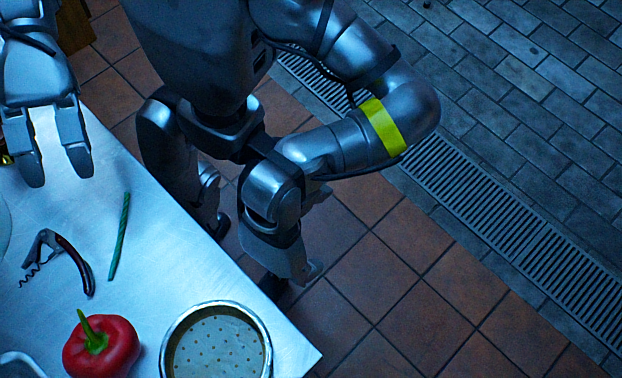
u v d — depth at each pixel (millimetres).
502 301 1600
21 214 765
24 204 772
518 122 1877
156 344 698
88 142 655
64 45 1855
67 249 731
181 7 629
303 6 583
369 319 1557
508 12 2095
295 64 1937
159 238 760
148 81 1874
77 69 1880
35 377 656
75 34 1857
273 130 1815
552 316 1590
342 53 597
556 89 1948
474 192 1751
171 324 655
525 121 1882
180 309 719
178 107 933
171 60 741
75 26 1835
